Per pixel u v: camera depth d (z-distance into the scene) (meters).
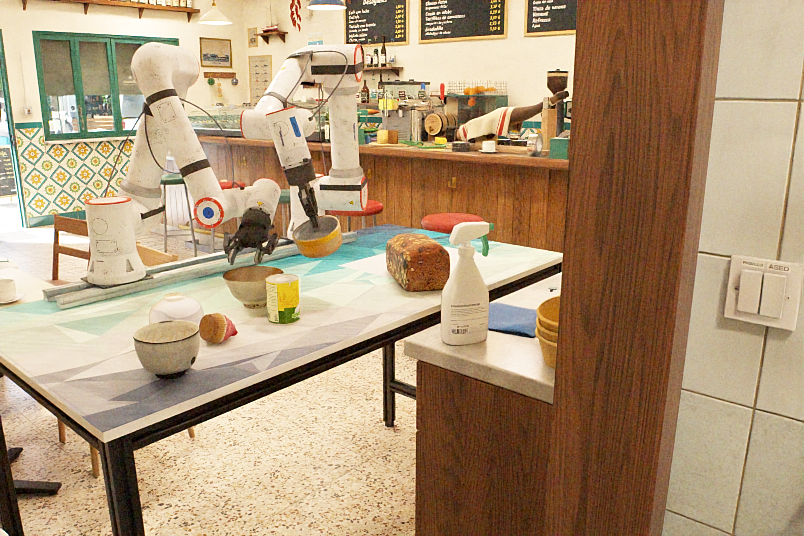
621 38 0.787
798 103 0.746
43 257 5.823
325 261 2.047
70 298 1.595
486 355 1.288
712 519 0.912
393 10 7.053
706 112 0.775
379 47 7.301
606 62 0.805
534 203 3.779
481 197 4.017
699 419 0.897
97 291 1.645
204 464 2.526
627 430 0.885
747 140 0.789
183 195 6.341
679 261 0.798
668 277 0.807
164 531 2.127
